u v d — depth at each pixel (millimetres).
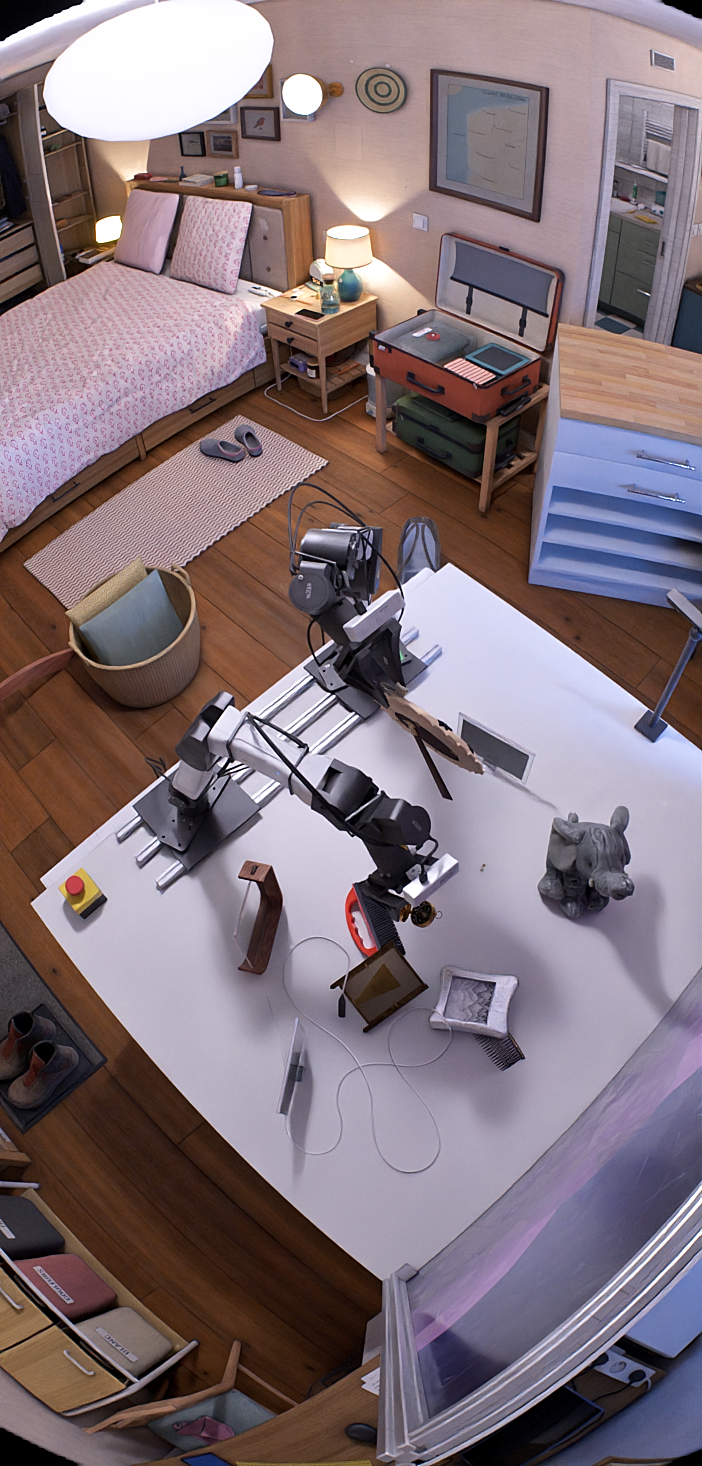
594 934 1439
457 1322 622
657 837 1541
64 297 3672
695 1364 952
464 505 3333
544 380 3077
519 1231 830
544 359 2987
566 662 1774
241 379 3705
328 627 1123
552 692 1731
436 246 2892
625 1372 993
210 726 1208
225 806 1569
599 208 2300
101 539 3278
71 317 3482
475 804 1592
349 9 1829
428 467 3474
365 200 2918
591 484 2521
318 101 2307
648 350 2509
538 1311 486
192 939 1449
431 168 2506
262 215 3207
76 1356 1046
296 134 2781
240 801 1574
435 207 2708
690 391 2364
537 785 1612
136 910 1479
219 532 3258
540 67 1733
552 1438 799
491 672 1762
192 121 797
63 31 931
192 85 682
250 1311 1700
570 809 1581
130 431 3325
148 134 793
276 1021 1365
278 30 2132
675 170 2594
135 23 520
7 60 1140
